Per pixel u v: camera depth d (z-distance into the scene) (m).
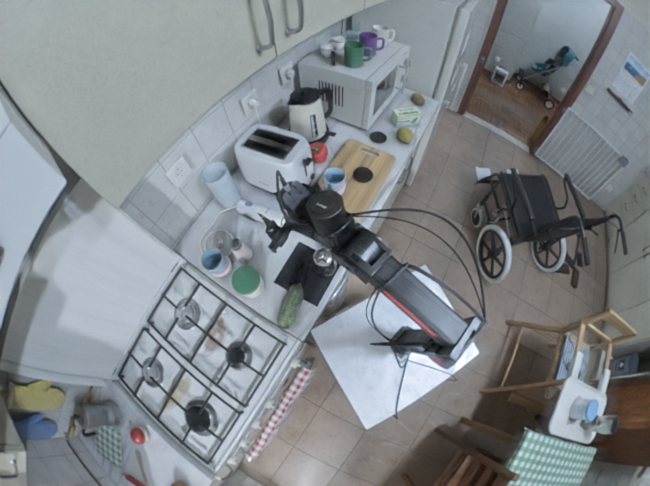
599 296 1.618
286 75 0.944
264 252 0.884
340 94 0.982
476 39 1.643
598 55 0.918
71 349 0.492
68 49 0.122
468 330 0.388
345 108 1.038
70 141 0.195
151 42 0.223
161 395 0.722
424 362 0.778
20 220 0.096
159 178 0.700
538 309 1.630
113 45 0.177
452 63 0.998
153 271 0.769
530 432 0.702
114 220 0.556
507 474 0.566
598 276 1.698
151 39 0.220
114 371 0.692
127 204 0.625
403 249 1.850
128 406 0.648
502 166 2.177
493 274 1.758
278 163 0.795
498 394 1.408
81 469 0.400
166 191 0.754
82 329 0.530
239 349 0.763
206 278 0.894
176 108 0.334
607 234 1.852
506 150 2.270
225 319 0.842
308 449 1.328
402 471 1.243
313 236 0.513
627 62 0.707
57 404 0.425
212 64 0.342
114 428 0.601
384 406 0.727
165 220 0.807
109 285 0.605
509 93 2.751
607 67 0.928
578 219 0.855
